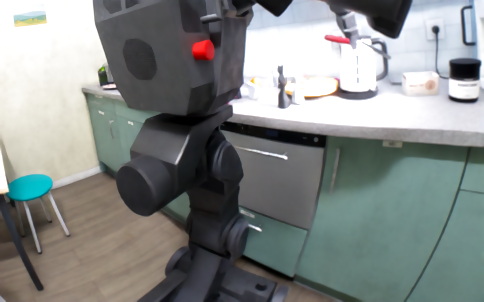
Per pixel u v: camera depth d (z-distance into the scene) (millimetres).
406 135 263
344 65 596
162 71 387
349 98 558
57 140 2061
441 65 333
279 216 644
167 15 342
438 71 346
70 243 1253
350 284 296
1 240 1278
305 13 954
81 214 1572
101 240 1259
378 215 302
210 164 435
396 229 234
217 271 502
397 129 289
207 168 440
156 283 845
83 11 2264
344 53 596
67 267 1037
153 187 355
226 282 613
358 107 484
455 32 271
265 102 826
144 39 396
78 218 1525
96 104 2054
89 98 2176
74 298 801
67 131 2112
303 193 568
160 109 421
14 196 1201
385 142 334
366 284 247
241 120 784
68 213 1599
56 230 1398
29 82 1986
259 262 750
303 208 558
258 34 1231
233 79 431
